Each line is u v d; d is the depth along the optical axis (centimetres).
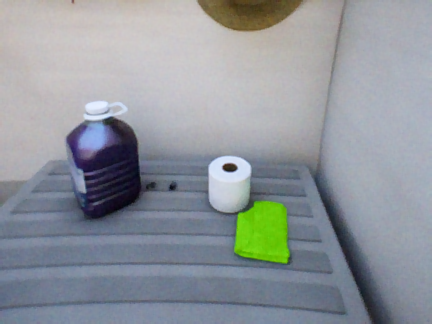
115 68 95.1
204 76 95.1
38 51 94.0
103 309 59.2
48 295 61.7
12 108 101.3
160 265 66.3
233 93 96.9
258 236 70.3
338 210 87.5
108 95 98.6
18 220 78.7
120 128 75.4
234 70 94.0
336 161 88.6
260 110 98.8
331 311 59.1
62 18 90.1
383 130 62.9
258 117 99.8
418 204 52.5
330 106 94.2
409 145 54.5
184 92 97.3
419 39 52.8
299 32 89.1
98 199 74.8
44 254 69.4
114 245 70.6
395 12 60.3
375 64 66.8
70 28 91.0
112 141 72.6
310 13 87.0
